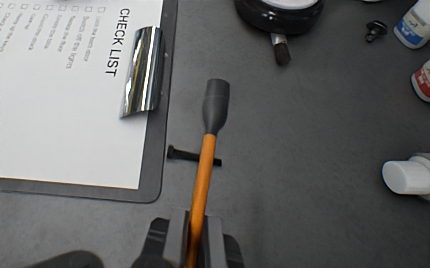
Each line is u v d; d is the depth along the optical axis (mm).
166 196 225
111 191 225
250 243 206
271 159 240
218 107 131
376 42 311
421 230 209
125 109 259
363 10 339
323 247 203
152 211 219
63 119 261
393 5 343
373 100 270
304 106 268
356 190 225
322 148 244
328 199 221
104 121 259
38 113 265
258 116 263
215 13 341
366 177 230
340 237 207
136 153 241
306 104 269
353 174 232
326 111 264
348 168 234
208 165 117
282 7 292
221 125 130
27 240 210
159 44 295
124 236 210
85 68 293
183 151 239
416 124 255
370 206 218
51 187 228
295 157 241
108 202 223
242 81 285
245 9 313
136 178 229
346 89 277
